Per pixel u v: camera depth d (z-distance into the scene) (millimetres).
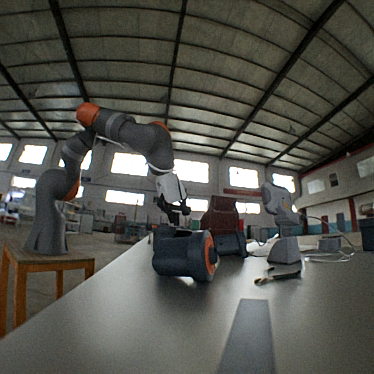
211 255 273
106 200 12800
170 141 548
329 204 13247
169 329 113
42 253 483
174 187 541
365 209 358
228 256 575
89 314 111
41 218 543
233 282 264
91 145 686
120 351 73
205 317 139
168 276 294
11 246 428
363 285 138
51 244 534
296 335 88
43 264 421
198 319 135
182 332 110
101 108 568
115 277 241
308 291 174
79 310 112
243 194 15792
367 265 209
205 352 82
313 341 74
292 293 180
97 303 137
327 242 487
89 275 613
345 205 11320
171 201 508
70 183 677
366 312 84
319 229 14003
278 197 465
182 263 263
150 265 373
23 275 337
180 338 100
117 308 137
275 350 76
